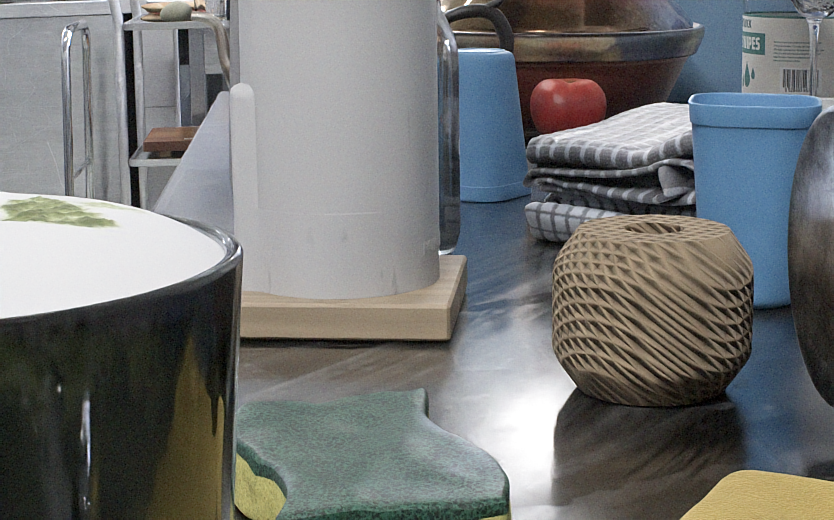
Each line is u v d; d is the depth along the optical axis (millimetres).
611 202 902
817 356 568
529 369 661
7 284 175
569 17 1375
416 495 440
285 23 692
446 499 437
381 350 695
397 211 713
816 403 606
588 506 503
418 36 707
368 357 683
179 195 1113
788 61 1468
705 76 1637
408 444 480
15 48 4261
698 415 595
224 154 1315
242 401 621
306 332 708
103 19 4263
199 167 1245
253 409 518
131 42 4459
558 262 617
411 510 433
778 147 727
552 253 896
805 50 1462
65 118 3797
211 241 210
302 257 712
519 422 590
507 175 1072
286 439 489
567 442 566
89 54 4125
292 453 480
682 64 1462
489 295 795
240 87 714
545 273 844
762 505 377
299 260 713
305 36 689
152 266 188
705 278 587
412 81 708
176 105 4298
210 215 1032
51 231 190
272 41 697
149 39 4255
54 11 4238
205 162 1271
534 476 532
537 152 928
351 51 690
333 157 699
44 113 4305
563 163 917
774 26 1467
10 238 186
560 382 642
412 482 451
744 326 605
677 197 863
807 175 574
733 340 599
